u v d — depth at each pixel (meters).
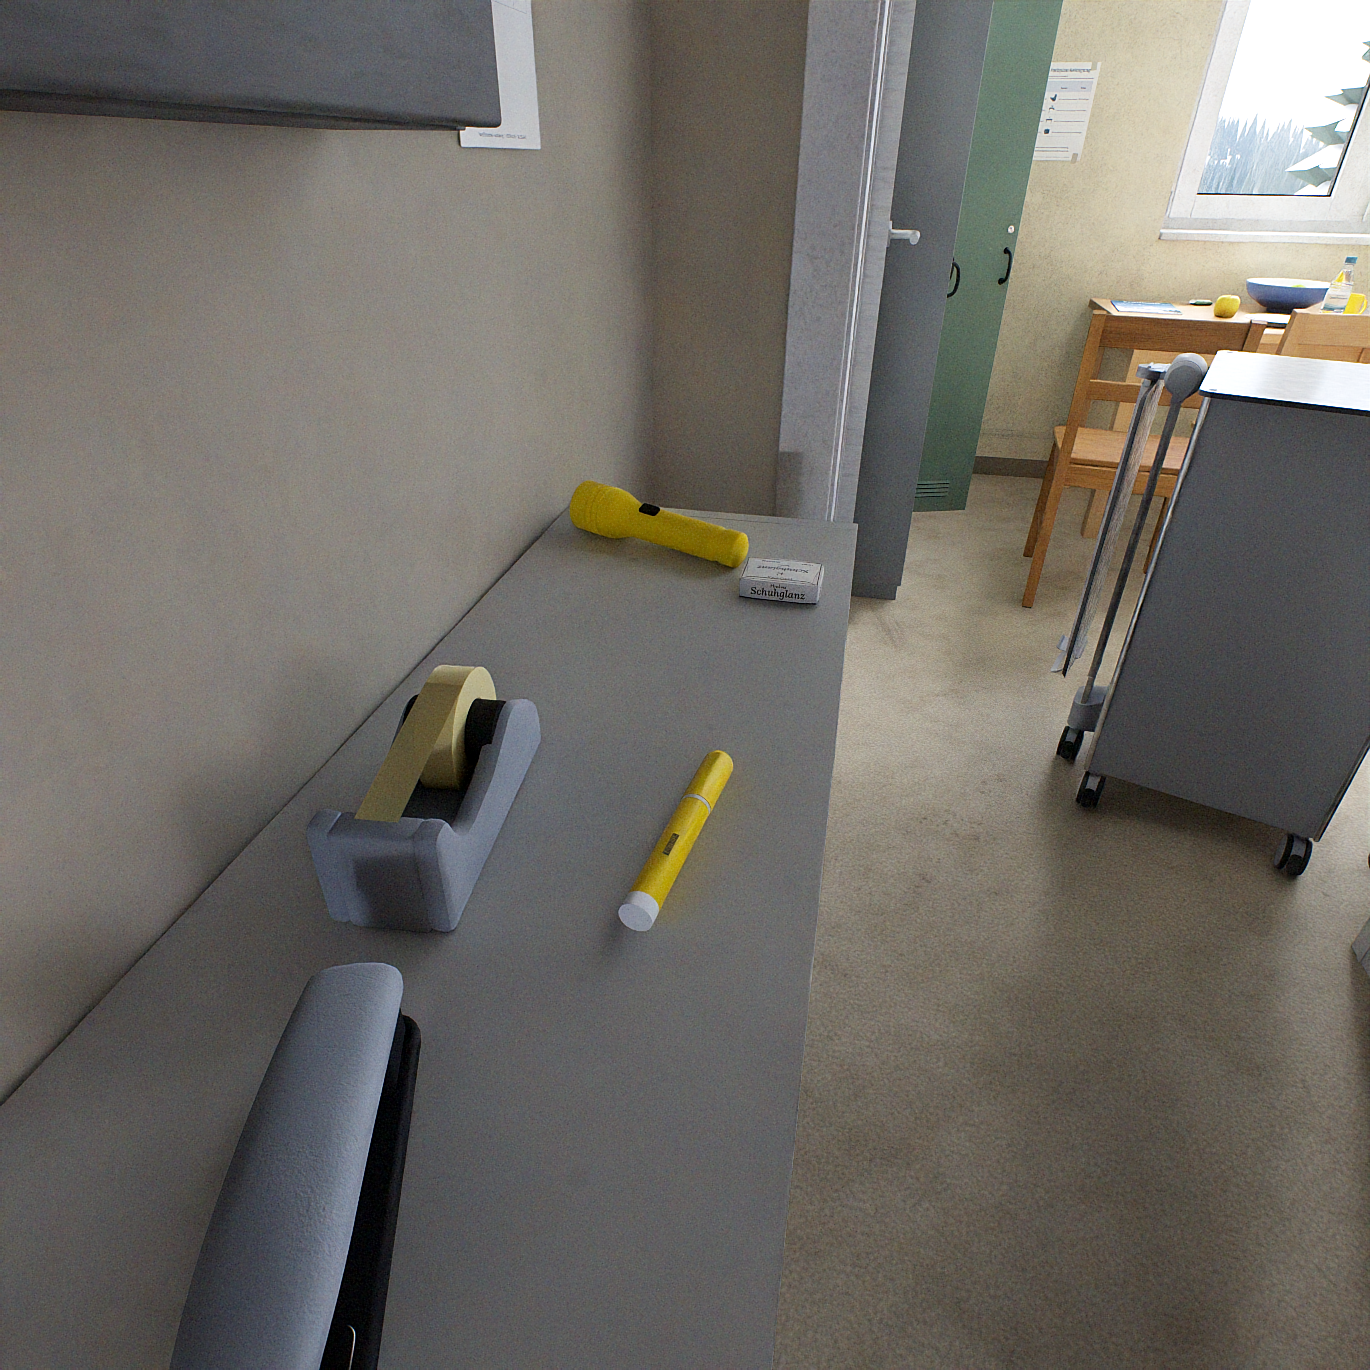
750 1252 0.266
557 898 0.392
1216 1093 1.288
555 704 0.532
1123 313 3.038
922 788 1.908
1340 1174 1.186
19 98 0.205
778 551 0.743
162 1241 0.267
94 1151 0.291
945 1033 1.372
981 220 2.702
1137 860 1.717
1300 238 3.146
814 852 0.420
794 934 0.375
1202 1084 1.300
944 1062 1.327
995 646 2.472
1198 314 3.036
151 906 0.368
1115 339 2.258
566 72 0.710
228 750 0.404
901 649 2.451
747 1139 0.297
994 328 2.887
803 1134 1.227
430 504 0.569
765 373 1.084
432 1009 0.341
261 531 0.409
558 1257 0.264
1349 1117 1.257
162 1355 0.242
